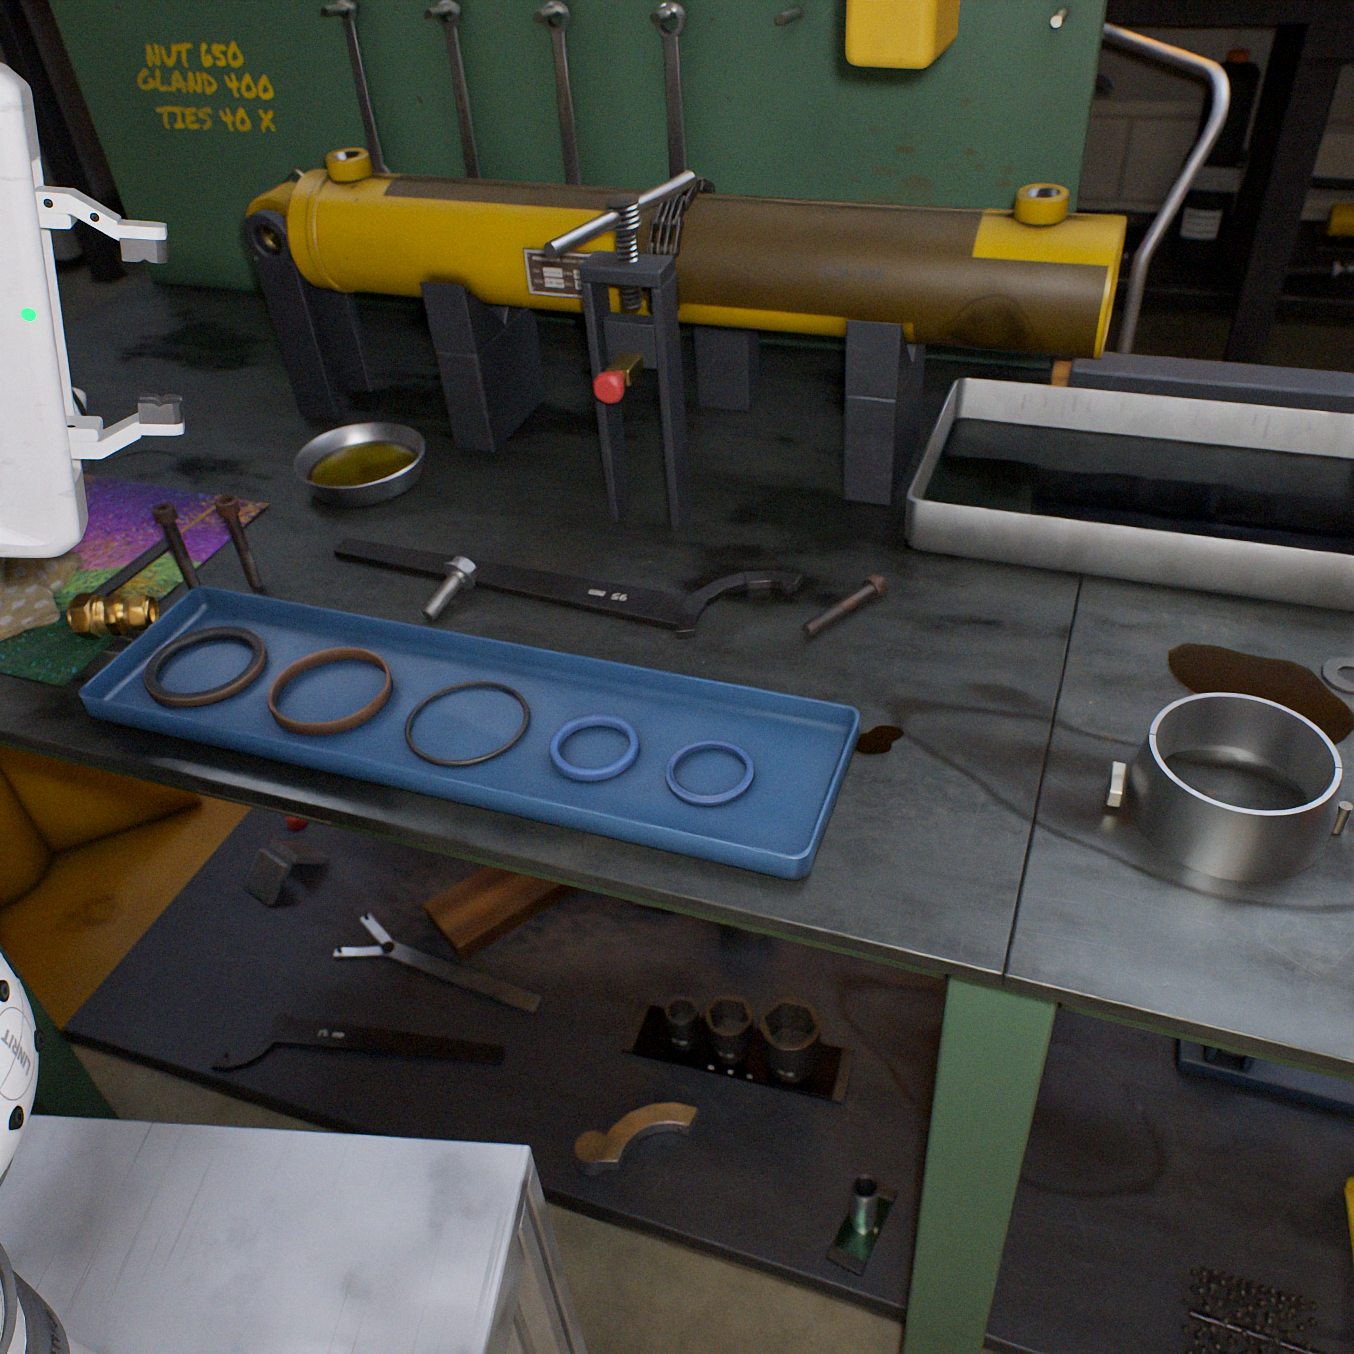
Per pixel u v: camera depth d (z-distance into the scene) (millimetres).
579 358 1192
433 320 989
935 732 751
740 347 1044
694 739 756
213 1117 1496
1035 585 861
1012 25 946
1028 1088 716
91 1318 626
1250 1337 1018
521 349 1068
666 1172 1199
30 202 490
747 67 1033
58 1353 495
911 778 722
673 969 1383
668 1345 1261
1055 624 826
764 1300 1289
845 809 706
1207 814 635
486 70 1113
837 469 1000
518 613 874
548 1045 1318
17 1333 477
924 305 847
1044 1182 1168
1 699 835
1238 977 603
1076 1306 1082
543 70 1095
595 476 1016
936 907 648
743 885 667
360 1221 655
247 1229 656
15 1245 658
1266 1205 1140
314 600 903
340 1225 654
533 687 805
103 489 1047
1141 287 1757
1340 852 660
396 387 1167
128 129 1289
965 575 875
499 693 802
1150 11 2006
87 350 1277
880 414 903
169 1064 1333
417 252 963
